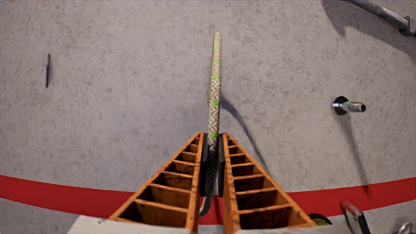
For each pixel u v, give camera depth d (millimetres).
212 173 124
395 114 275
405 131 278
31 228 273
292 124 271
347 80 268
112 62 258
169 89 263
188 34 258
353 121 273
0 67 250
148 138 267
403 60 269
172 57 260
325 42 263
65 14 249
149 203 63
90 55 256
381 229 292
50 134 262
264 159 274
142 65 259
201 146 108
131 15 253
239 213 61
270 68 264
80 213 273
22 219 272
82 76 258
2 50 248
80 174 268
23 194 268
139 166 270
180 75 262
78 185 269
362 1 241
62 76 256
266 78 265
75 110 261
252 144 271
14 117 258
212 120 120
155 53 259
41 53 252
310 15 260
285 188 278
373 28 263
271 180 79
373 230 291
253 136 271
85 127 263
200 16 256
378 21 263
